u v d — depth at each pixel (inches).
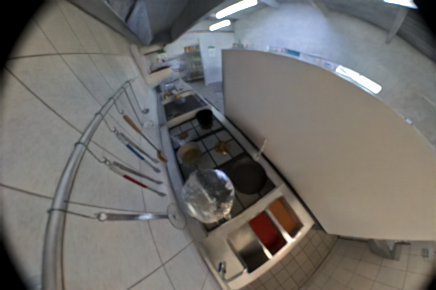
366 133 8.07
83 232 2.72
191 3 21.25
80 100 4.98
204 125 39.22
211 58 120.27
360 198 10.84
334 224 17.84
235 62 25.38
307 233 41.90
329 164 16.28
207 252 17.29
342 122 11.09
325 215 20.52
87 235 2.88
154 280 5.09
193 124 44.34
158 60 81.35
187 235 17.71
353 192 12.18
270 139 31.75
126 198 8.83
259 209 23.19
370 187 8.88
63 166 2.91
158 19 32.16
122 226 6.29
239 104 37.09
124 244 5.29
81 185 4.06
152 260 6.76
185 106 50.93
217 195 17.64
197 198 17.30
